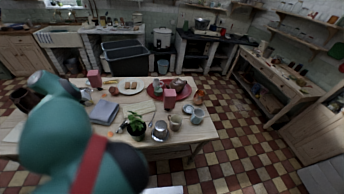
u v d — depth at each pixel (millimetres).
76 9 1900
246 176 1309
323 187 1076
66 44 1808
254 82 2391
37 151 131
